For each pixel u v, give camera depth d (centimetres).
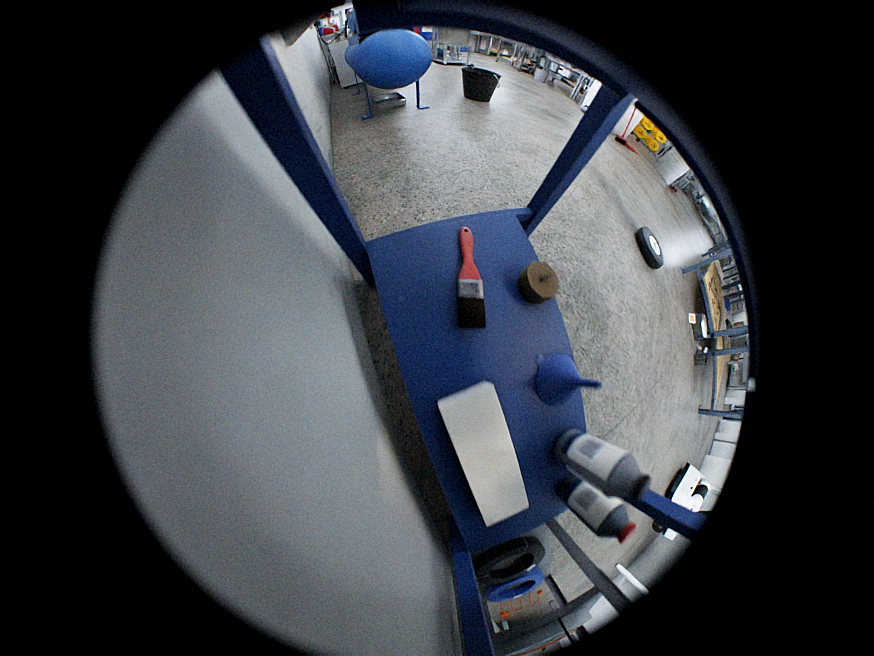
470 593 17.1
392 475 34.9
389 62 28.6
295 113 8.3
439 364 36.2
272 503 8.3
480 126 68.0
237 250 12.2
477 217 41.5
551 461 33.5
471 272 36.6
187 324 6.5
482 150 64.6
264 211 16.7
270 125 7.9
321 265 34.5
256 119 6.2
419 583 17.4
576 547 21.2
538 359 36.0
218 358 9.0
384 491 27.9
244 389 10.9
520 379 35.8
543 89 93.3
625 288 57.2
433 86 78.6
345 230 30.4
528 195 61.3
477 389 32.1
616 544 37.8
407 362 36.2
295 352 19.9
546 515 31.4
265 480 9.0
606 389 52.5
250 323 13.4
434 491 49.5
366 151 64.6
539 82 101.8
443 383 35.8
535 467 33.5
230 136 6.8
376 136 66.4
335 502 15.3
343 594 6.4
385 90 77.8
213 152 5.6
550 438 34.2
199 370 7.0
